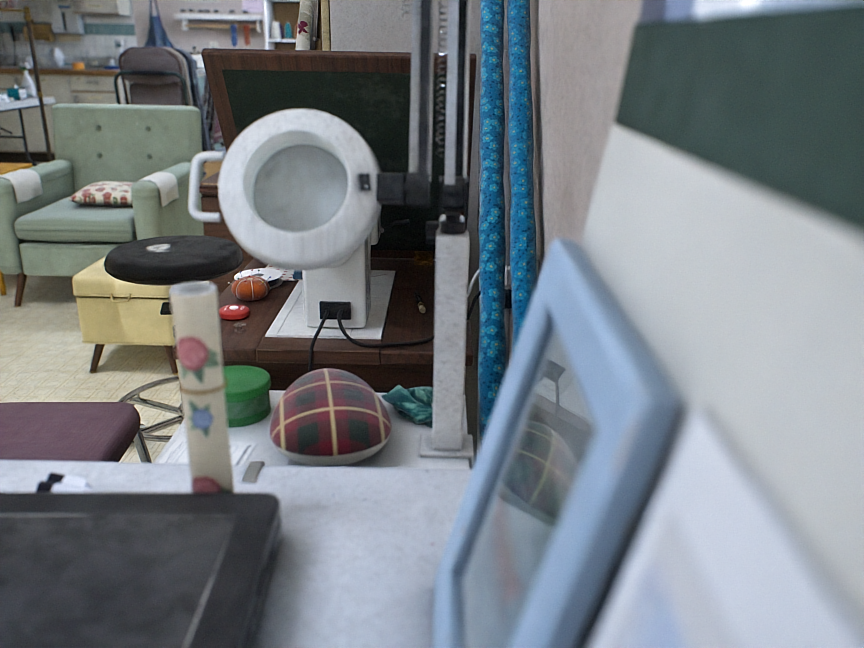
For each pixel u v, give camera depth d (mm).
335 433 893
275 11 7652
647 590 285
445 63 1261
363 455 904
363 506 773
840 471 197
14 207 3407
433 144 1391
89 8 7365
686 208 345
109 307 2764
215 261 1944
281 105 1331
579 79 857
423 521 751
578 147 854
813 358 219
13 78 7351
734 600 227
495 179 1161
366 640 599
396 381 1186
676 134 385
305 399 940
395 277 1551
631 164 449
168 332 2796
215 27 7723
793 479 218
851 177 221
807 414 217
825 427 207
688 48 383
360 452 898
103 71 7294
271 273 1459
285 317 1276
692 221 334
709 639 234
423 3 815
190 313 651
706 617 239
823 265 223
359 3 1484
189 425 694
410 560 694
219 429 699
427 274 1543
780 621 203
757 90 293
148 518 667
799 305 232
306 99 1320
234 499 698
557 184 1004
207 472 707
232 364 1178
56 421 1515
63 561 610
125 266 1892
